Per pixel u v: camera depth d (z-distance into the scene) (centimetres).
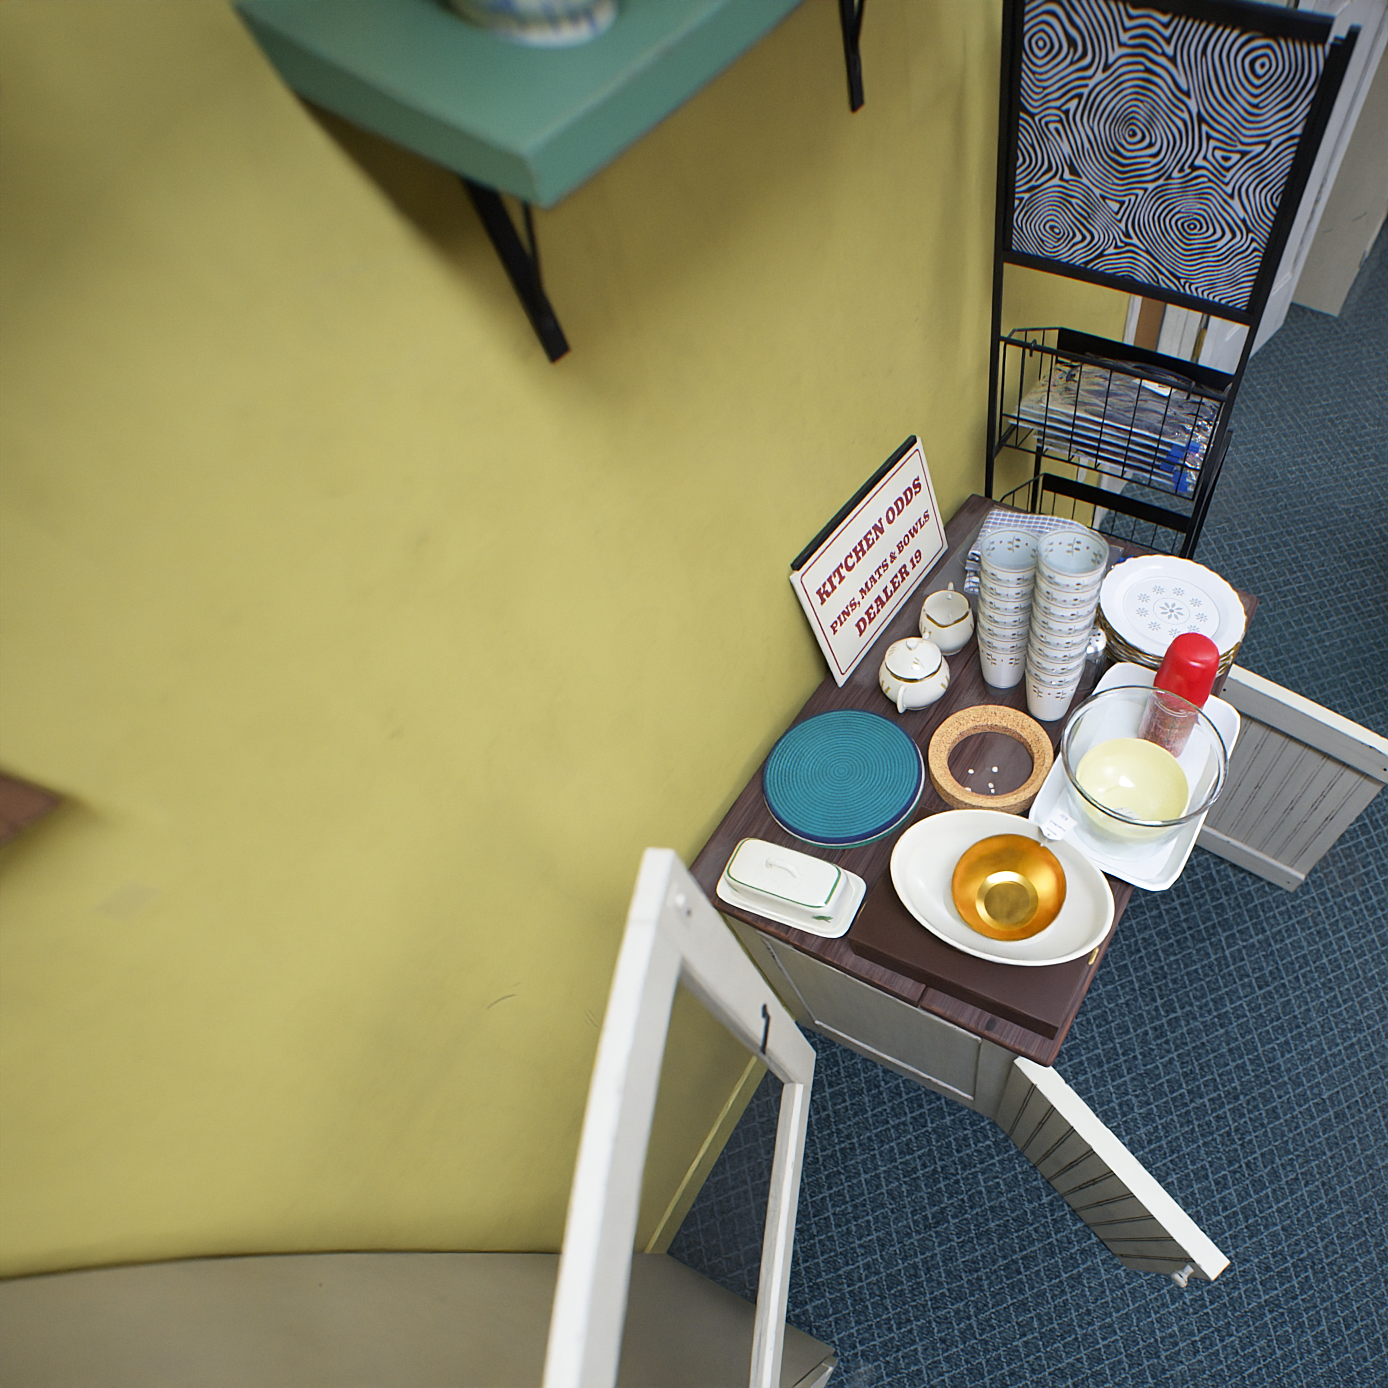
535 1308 83.0
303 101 35.0
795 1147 87.0
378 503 43.3
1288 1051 174.9
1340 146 225.8
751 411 70.6
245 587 39.1
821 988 133.6
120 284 32.3
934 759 102.9
